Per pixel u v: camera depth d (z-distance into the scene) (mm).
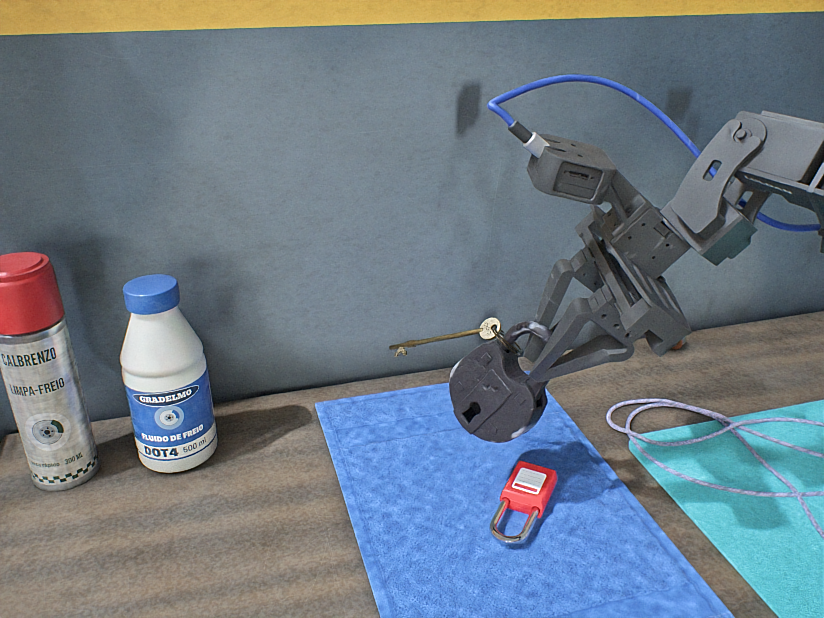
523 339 865
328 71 672
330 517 616
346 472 663
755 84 803
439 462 675
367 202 737
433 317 817
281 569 565
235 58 645
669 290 510
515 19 699
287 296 757
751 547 581
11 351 584
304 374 803
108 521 613
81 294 697
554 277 546
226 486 652
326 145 701
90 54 613
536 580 549
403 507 621
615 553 574
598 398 778
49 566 568
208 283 728
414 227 763
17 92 610
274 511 623
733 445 699
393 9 665
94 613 528
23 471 672
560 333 505
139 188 670
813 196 423
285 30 647
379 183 732
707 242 463
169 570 564
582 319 489
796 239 915
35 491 647
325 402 765
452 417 740
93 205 666
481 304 827
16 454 694
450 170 747
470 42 697
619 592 539
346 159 712
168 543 590
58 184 650
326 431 719
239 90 658
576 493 637
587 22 720
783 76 809
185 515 619
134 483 656
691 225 459
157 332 615
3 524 610
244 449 700
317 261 750
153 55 626
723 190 452
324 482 657
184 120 656
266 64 655
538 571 557
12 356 586
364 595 542
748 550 578
